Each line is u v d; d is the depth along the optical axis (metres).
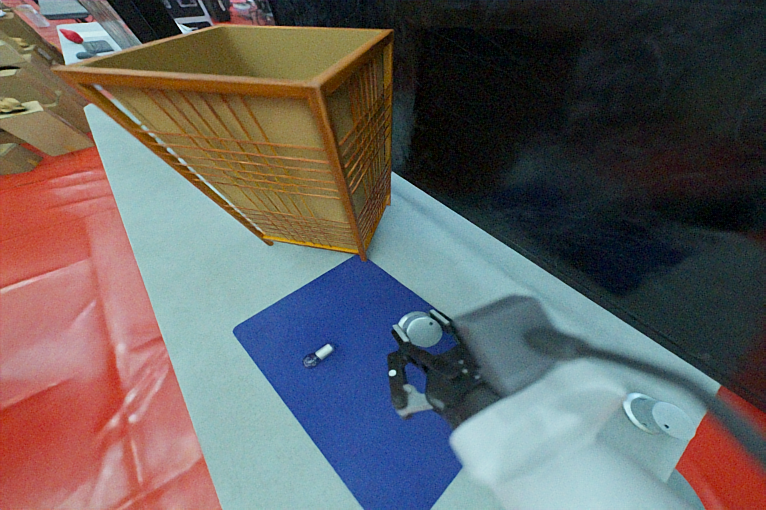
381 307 0.362
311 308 0.361
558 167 0.212
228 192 0.286
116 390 0.861
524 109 0.202
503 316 0.090
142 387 0.867
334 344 0.328
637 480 0.097
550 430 0.095
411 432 0.268
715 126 0.133
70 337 0.977
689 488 0.522
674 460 0.257
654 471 0.251
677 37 0.124
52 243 1.286
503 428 0.097
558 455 0.104
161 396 0.850
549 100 0.184
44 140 1.734
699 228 0.166
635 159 0.168
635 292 0.233
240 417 0.278
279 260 0.419
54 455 0.749
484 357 0.090
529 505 0.101
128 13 0.294
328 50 0.250
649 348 0.330
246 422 0.275
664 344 0.245
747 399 0.217
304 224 0.332
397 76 0.285
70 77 0.160
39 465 0.735
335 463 0.252
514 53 0.182
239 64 0.278
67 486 0.707
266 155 0.199
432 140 0.311
